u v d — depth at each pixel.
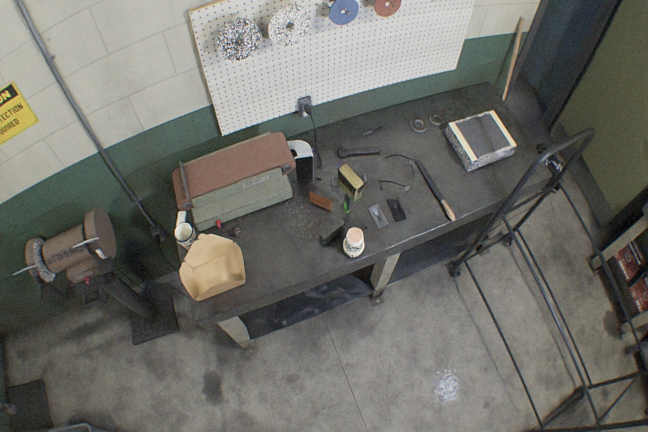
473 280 2.263
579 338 2.286
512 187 1.755
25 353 2.188
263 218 1.679
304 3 1.240
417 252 2.370
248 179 1.529
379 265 2.013
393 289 2.479
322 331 2.364
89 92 1.170
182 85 1.358
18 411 1.941
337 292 2.265
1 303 1.894
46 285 1.402
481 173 1.786
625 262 2.251
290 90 1.582
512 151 1.802
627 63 1.894
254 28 1.177
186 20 1.135
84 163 1.424
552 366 2.215
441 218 1.682
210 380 2.218
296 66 1.482
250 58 1.360
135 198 1.735
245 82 1.449
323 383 2.227
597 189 2.589
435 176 1.774
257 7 1.183
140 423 2.067
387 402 2.173
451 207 1.705
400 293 2.467
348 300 2.245
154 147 1.553
